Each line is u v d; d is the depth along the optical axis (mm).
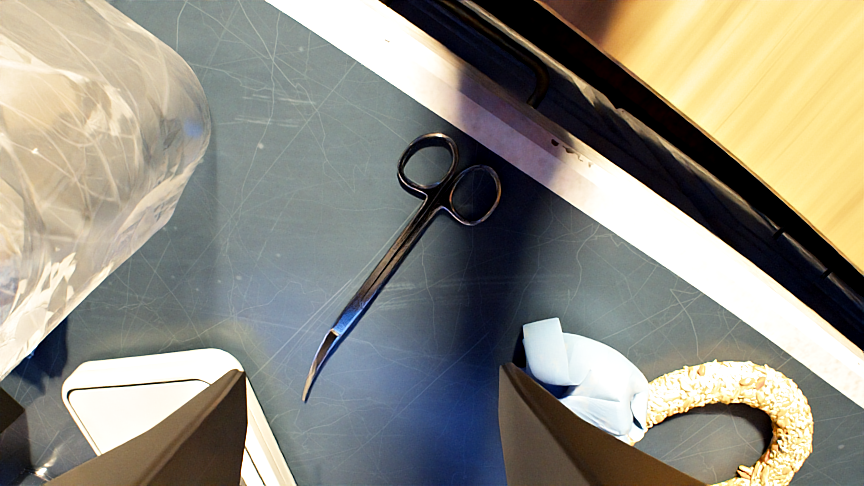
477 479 334
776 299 266
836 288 793
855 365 276
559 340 254
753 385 268
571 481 72
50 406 349
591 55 1026
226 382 98
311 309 291
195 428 80
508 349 290
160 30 235
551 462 79
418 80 234
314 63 235
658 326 275
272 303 292
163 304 300
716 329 272
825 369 277
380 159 251
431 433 321
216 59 238
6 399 346
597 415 253
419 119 241
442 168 250
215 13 230
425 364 300
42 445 368
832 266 734
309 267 280
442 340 291
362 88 238
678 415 298
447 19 520
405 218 263
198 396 91
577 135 423
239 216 271
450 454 327
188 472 76
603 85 1047
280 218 269
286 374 312
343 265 277
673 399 276
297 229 271
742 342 274
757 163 238
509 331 285
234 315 298
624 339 280
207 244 280
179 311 300
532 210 254
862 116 223
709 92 227
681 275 261
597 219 253
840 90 220
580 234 257
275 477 319
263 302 292
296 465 344
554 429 81
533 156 243
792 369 278
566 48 1025
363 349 299
